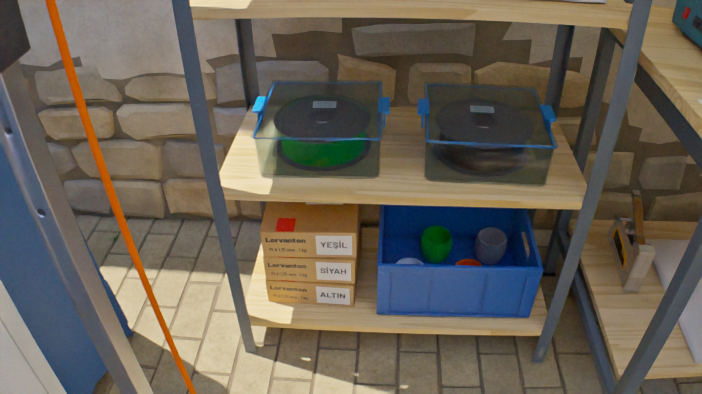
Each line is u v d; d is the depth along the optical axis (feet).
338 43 4.480
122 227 1.814
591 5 2.693
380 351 4.395
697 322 3.672
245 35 3.971
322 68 4.593
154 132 5.047
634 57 2.656
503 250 4.433
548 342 4.079
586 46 4.280
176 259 5.284
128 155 5.255
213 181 3.342
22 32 1.462
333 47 4.505
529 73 4.445
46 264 3.330
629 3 3.593
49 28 4.453
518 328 4.050
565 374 4.140
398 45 4.397
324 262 4.010
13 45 1.425
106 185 1.704
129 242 1.858
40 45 4.559
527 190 3.370
